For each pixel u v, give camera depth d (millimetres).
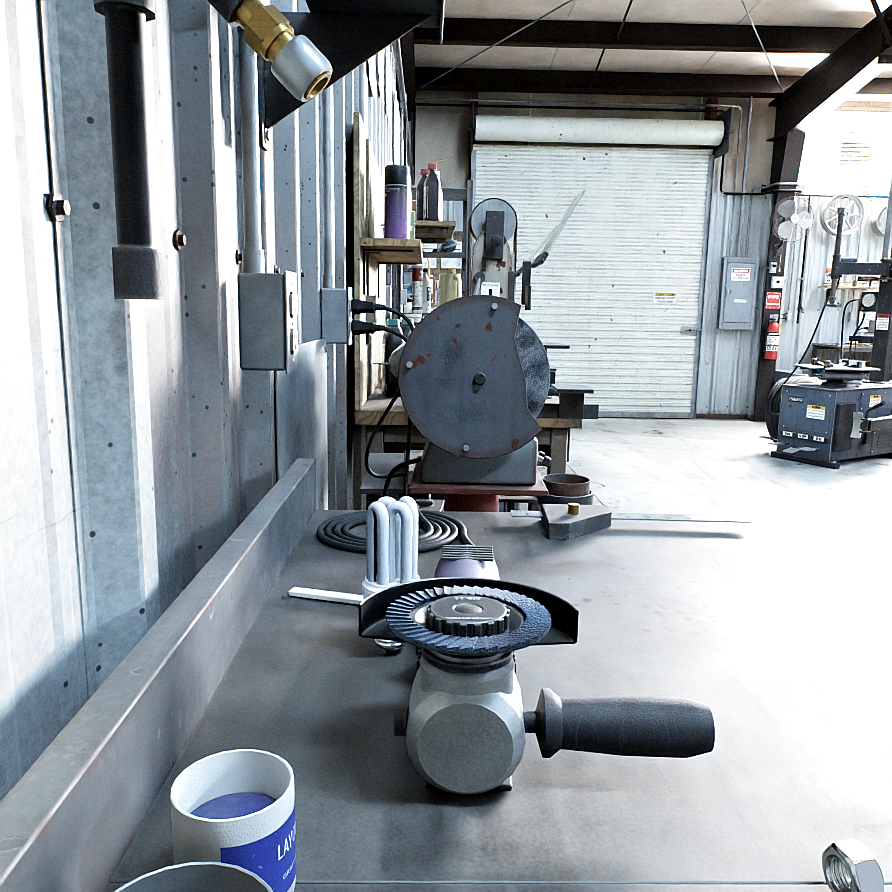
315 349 1311
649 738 424
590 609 702
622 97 8193
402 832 400
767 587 767
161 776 430
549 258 8263
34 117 444
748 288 8299
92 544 524
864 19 6732
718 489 5184
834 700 544
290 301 823
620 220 8206
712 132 7780
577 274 8298
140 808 399
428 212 3161
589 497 1265
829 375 6051
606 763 464
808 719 518
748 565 833
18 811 304
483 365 1046
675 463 6050
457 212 8232
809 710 530
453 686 413
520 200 8152
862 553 3843
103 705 385
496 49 7441
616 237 8240
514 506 1977
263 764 374
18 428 435
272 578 737
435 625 420
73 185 485
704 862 382
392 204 2000
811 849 392
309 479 964
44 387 459
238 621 604
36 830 293
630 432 7562
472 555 654
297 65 409
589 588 756
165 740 436
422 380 1051
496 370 1047
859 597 744
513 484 1189
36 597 457
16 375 432
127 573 543
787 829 407
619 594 741
